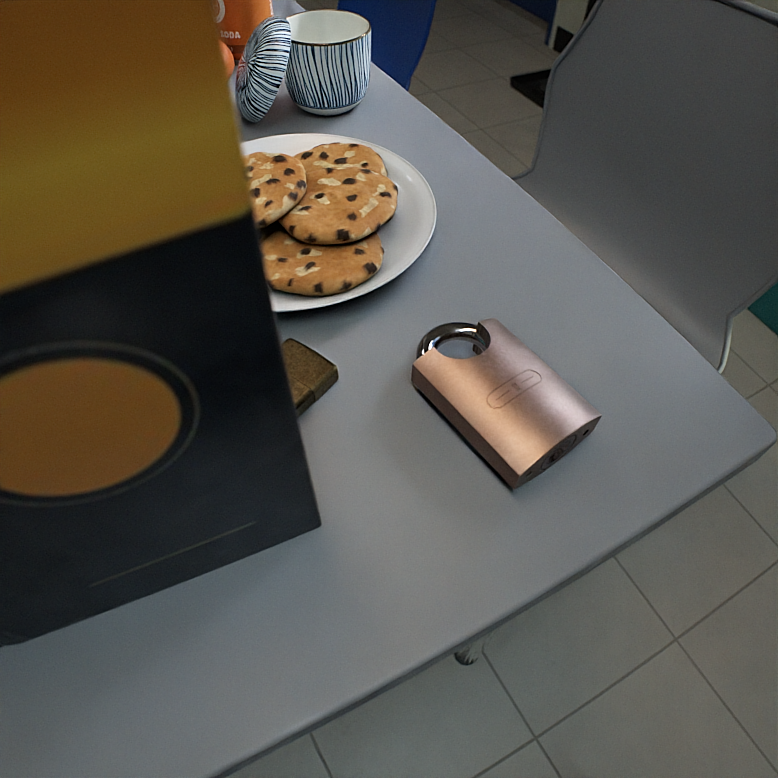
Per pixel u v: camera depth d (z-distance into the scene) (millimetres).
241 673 239
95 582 227
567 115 788
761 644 939
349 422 315
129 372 150
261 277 147
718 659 925
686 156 689
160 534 220
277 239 373
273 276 352
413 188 413
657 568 1021
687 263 732
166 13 91
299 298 351
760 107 593
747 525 1071
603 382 335
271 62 436
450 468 300
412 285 377
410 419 317
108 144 103
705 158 669
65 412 150
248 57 459
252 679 238
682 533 1062
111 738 221
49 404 145
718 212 679
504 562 271
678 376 339
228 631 249
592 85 740
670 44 644
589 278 386
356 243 369
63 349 134
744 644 939
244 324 157
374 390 328
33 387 138
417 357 322
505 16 2506
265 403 188
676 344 354
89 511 188
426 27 948
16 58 86
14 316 121
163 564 240
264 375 177
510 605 259
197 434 183
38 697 229
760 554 1036
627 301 375
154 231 122
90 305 128
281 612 255
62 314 127
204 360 160
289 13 653
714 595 991
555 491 293
